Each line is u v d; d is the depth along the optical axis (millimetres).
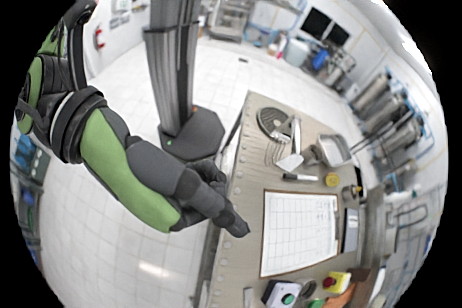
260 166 352
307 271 252
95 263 514
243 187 318
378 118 1574
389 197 277
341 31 1466
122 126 70
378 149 1577
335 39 1779
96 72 1242
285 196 328
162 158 76
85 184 770
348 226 326
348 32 1358
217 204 87
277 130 350
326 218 328
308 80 2386
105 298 355
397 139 1078
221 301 191
